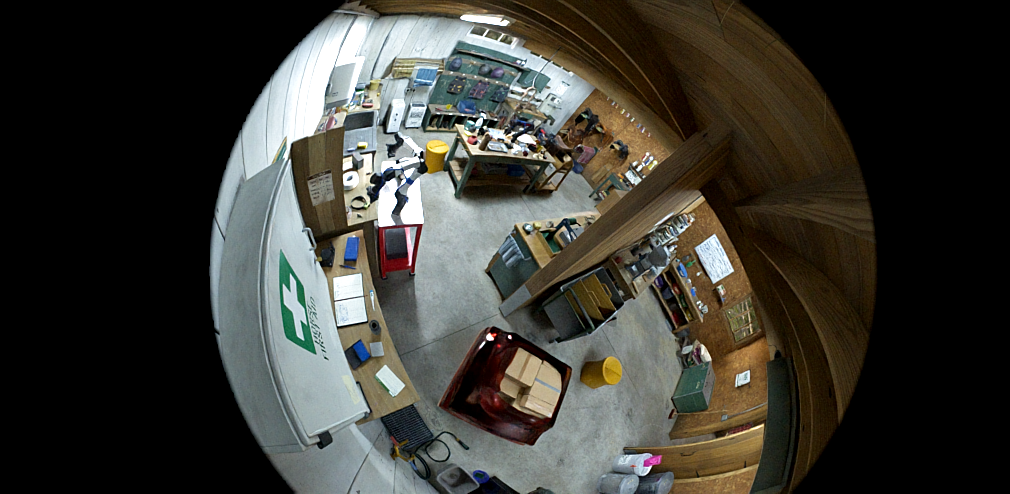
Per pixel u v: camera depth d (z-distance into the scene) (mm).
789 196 286
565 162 3385
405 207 1391
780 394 581
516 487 1421
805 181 206
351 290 907
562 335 2264
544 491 1392
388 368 869
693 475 1427
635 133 4222
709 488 980
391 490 373
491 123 4058
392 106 2171
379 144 2440
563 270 1657
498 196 3342
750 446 885
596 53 1074
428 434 1362
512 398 1595
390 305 1766
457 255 2466
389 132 2658
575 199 4647
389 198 1335
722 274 3706
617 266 2581
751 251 1503
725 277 3673
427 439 1293
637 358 3321
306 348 220
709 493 883
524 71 3170
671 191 1198
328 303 535
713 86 427
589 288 2603
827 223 90
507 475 1476
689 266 4230
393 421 1244
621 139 4514
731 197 2407
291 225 238
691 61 381
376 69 1461
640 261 2588
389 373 859
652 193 1068
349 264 960
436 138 3226
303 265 321
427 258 2227
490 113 3658
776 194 442
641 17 281
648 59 533
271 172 113
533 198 3815
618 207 1235
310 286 359
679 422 2975
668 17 181
